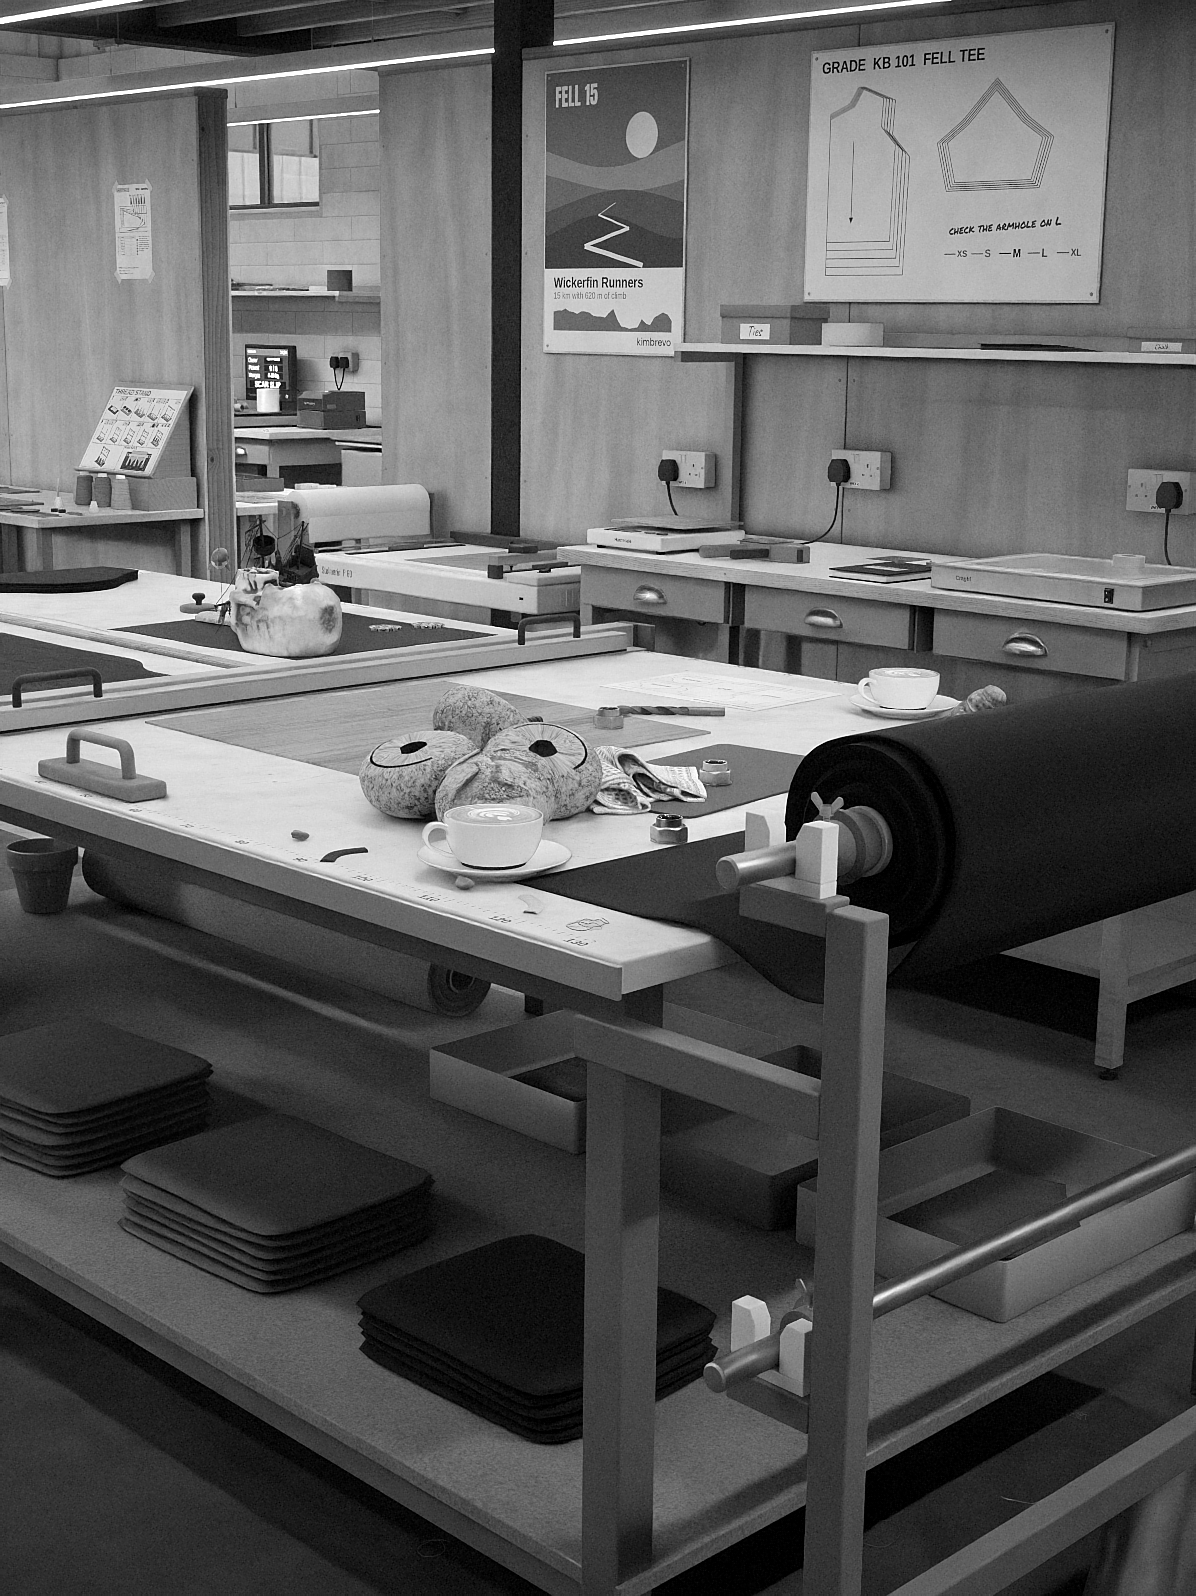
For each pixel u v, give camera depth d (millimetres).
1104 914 2052
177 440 7017
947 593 4286
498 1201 2994
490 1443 2350
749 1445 2353
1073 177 4625
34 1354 3056
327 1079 3463
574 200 5685
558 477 5882
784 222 5206
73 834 2633
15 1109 3096
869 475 5074
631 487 5691
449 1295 2543
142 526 7232
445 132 6011
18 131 7562
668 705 3119
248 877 2246
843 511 5201
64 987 3917
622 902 2058
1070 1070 4276
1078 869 1893
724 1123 3287
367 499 5997
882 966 1695
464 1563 2558
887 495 5101
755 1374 1797
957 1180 3080
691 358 5220
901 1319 2655
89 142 7259
